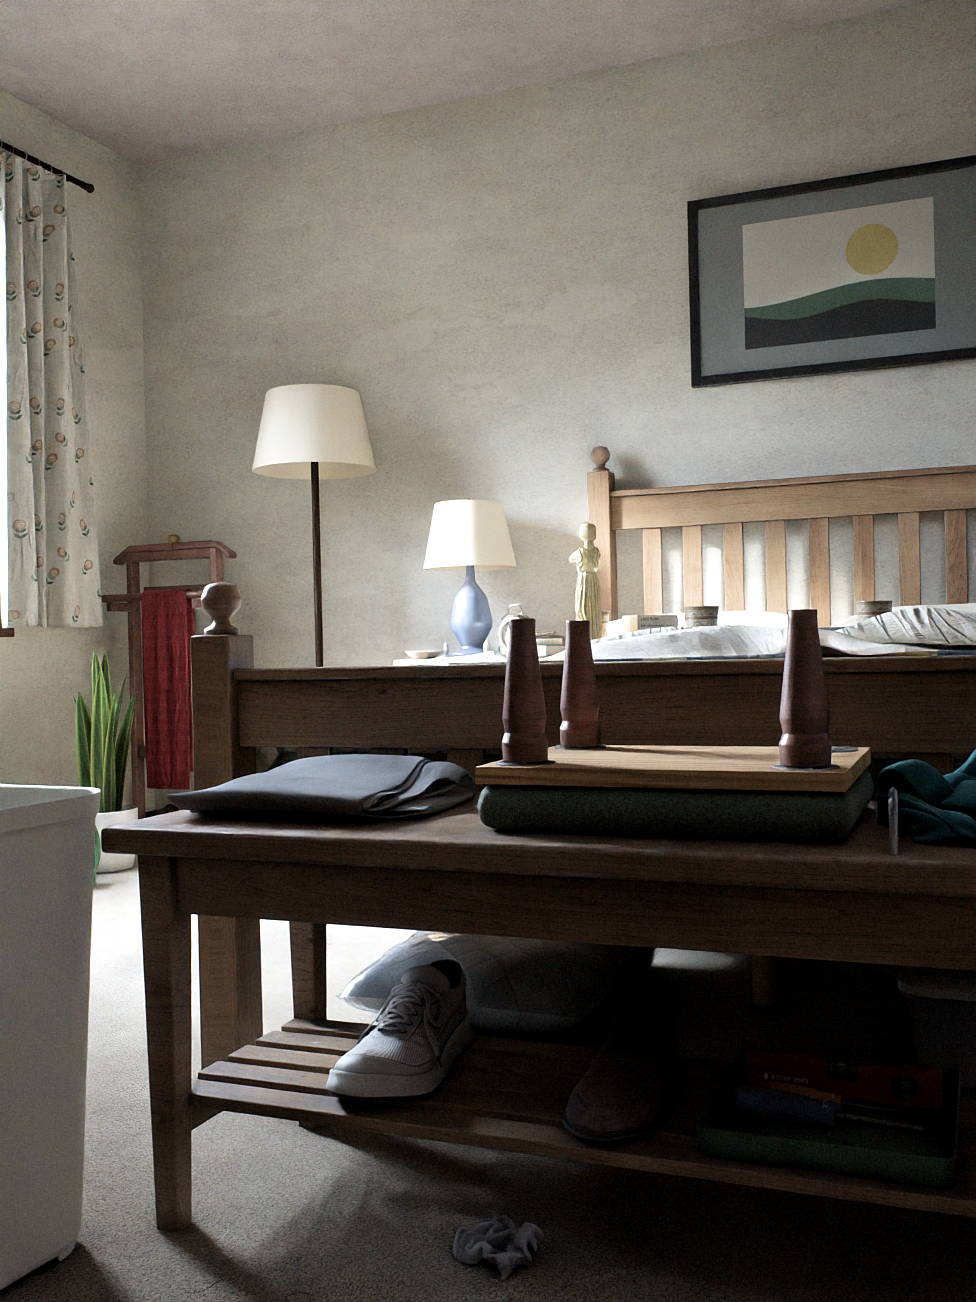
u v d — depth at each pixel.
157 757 3.968
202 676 1.837
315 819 1.387
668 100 3.708
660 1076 1.301
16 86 3.804
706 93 3.664
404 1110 1.323
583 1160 1.213
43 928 1.271
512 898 1.219
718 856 1.106
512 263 3.904
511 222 3.903
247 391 4.281
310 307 4.182
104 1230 1.381
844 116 3.516
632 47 3.649
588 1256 1.296
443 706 1.712
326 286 4.158
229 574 4.319
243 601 4.299
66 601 3.805
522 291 3.892
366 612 4.117
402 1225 1.375
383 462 4.086
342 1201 1.439
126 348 4.356
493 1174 1.503
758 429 3.619
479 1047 1.527
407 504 4.054
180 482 4.392
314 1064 1.477
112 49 3.586
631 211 3.755
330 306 4.153
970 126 3.390
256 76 3.776
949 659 1.451
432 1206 1.420
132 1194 1.471
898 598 3.478
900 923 1.081
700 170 3.674
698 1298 1.208
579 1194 1.442
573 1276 1.256
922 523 3.451
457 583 3.990
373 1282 1.253
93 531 3.901
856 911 1.095
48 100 3.905
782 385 3.591
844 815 1.129
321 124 4.132
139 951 2.671
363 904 1.282
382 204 4.074
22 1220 1.252
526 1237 1.275
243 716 1.836
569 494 3.842
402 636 4.068
